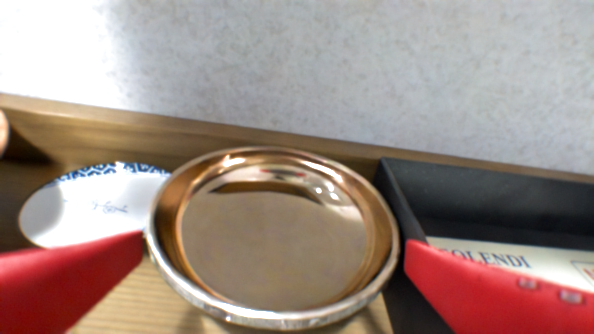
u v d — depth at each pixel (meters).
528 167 0.282
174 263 0.158
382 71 0.245
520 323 0.055
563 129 0.268
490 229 0.260
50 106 0.251
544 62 0.238
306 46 0.237
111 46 0.241
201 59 0.244
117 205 0.223
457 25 0.226
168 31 0.234
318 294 0.166
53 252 0.067
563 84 0.247
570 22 0.223
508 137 0.273
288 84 0.253
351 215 0.218
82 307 0.072
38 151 0.260
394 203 0.191
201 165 0.210
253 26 0.230
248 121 0.272
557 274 0.221
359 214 0.213
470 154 0.283
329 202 0.232
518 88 0.250
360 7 0.222
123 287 0.174
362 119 0.268
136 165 0.248
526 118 0.263
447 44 0.233
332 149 0.256
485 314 0.064
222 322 0.164
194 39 0.236
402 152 0.271
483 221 0.263
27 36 0.239
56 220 0.199
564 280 0.217
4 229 0.197
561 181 0.240
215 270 0.171
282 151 0.240
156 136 0.249
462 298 0.072
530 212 0.257
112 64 0.248
